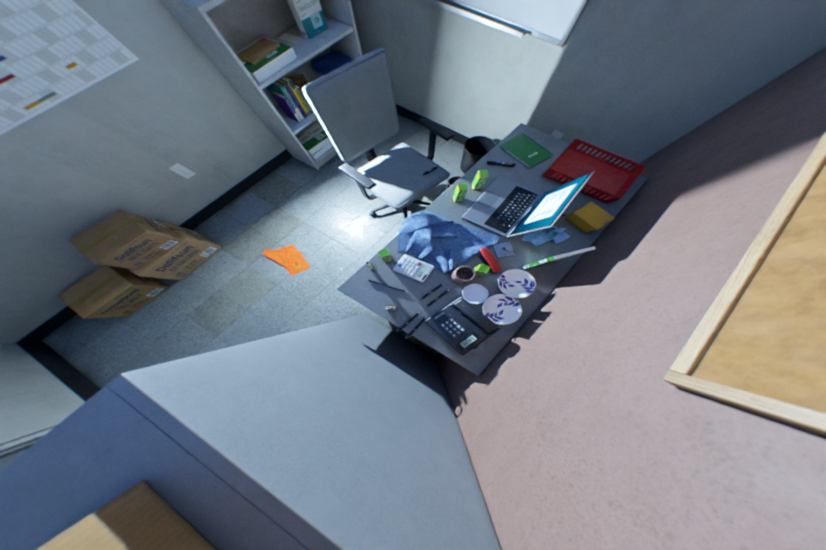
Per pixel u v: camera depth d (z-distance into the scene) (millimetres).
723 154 697
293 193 1806
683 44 861
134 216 1299
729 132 774
